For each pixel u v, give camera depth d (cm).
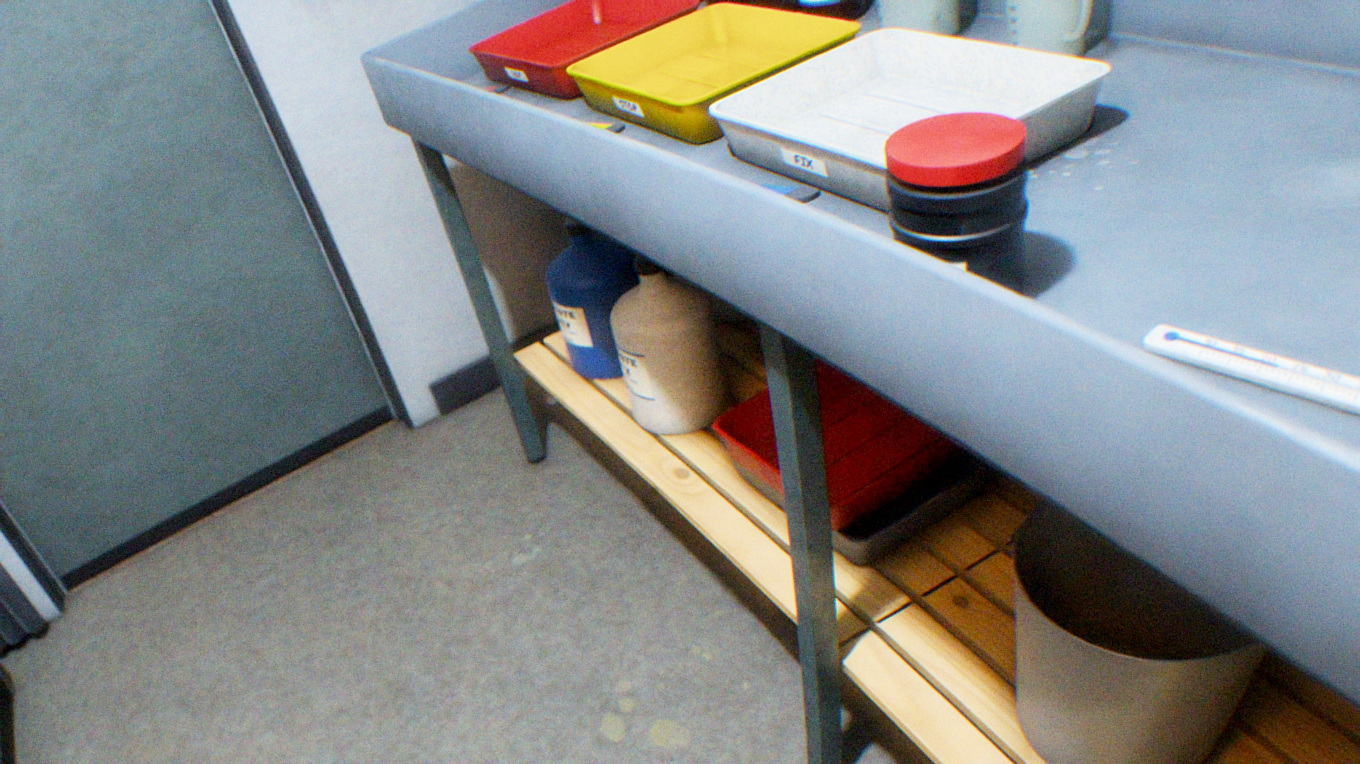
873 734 135.0
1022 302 52.6
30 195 197.6
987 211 64.4
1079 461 53.2
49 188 197.8
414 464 231.6
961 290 56.7
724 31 132.2
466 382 238.1
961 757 101.7
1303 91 73.9
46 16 178.9
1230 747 87.7
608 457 205.3
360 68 192.6
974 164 62.2
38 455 230.3
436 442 234.5
